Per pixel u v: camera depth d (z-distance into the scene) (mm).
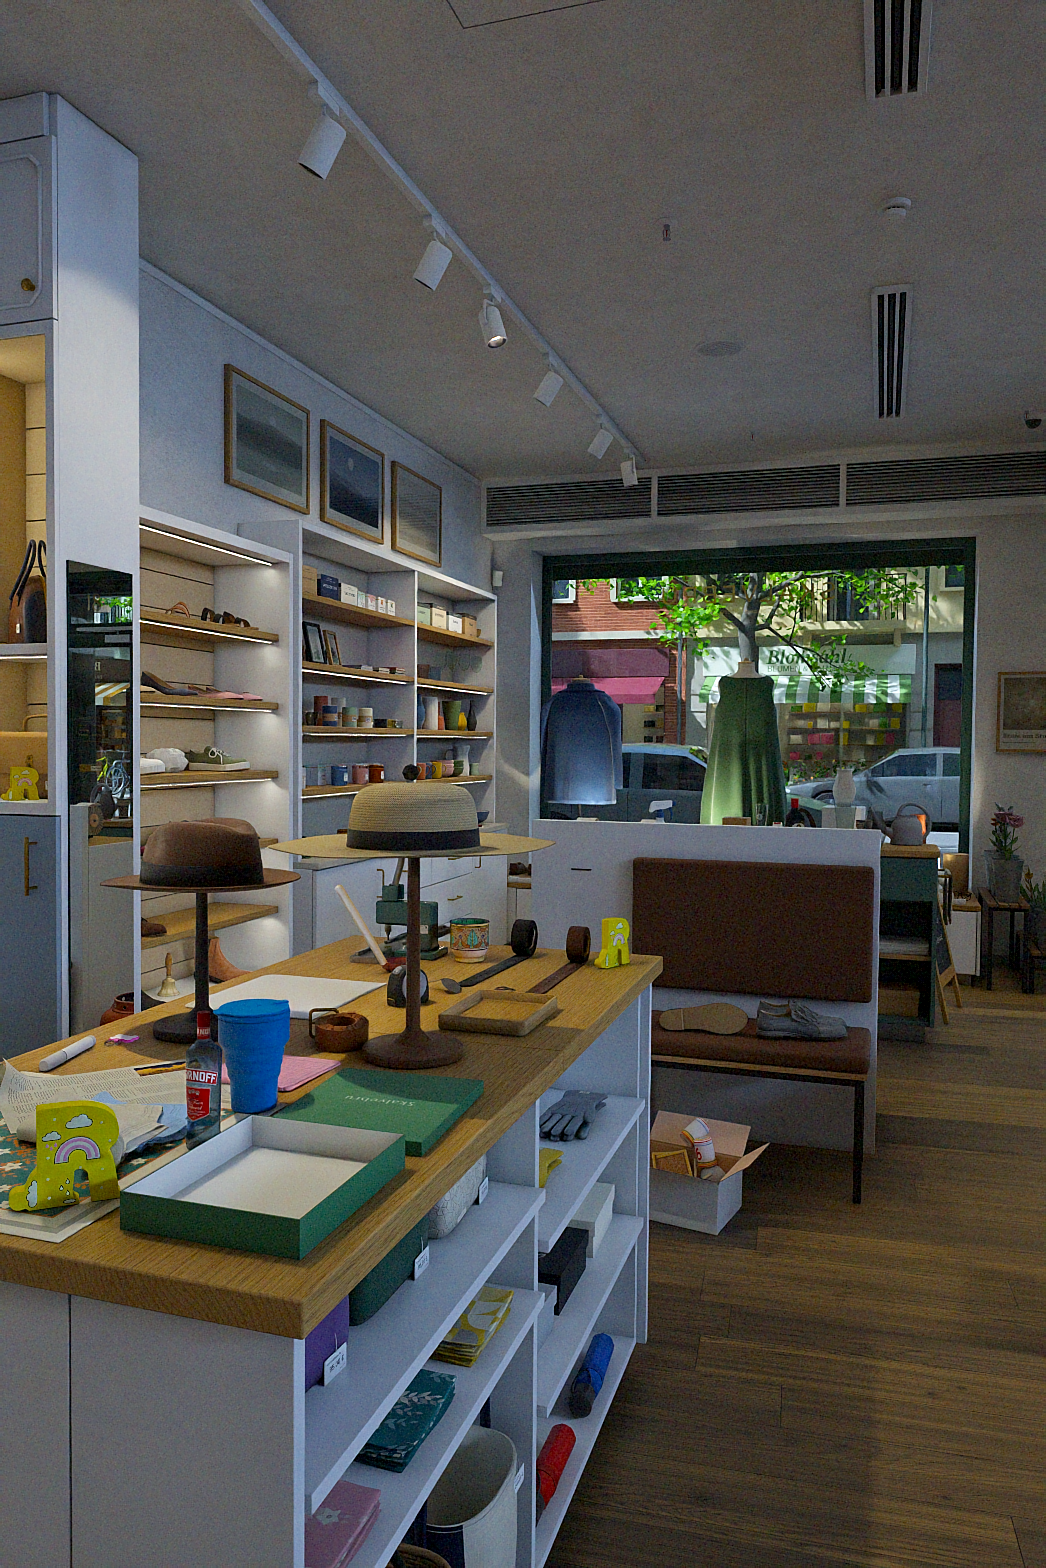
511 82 3070
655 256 4160
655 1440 2220
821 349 5125
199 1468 990
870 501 7044
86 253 3263
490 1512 1531
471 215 3848
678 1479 2103
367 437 6057
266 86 3099
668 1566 1880
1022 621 6948
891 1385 2417
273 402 5084
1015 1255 3039
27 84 3099
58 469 3169
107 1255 1007
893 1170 3639
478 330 4924
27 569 3354
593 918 4060
